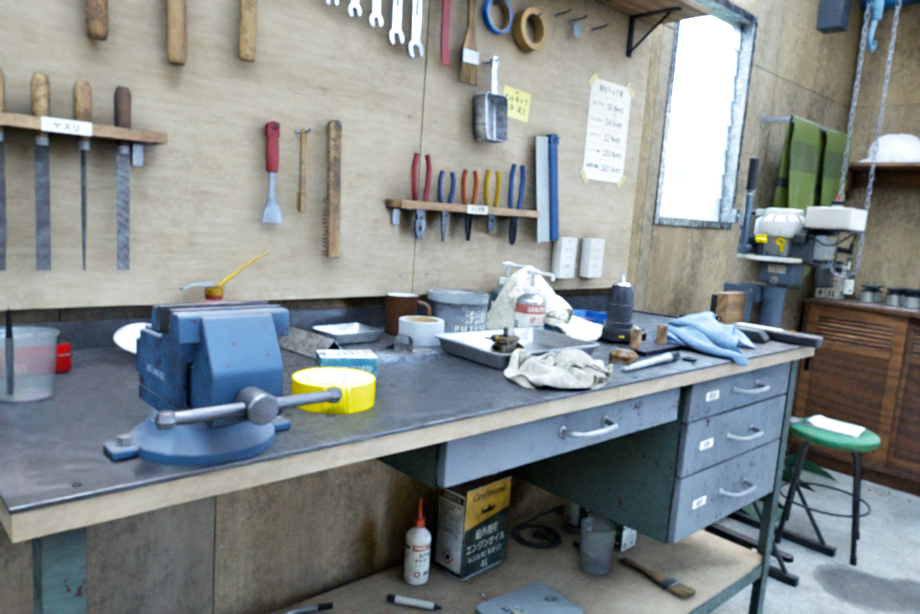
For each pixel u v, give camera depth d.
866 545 2.602
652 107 2.354
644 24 2.178
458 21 1.666
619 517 1.672
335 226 1.463
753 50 2.763
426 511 1.907
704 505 1.652
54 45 1.110
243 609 1.557
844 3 2.350
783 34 2.932
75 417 0.866
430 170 1.623
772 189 3.089
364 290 1.597
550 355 1.298
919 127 3.346
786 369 1.871
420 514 1.708
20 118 1.042
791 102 3.086
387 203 1.596
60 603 0.683
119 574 1.354
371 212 1.577
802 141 2.859
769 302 2.413
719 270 2.864
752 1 2.709
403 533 1.860
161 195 1.257
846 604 2.171
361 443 0.874
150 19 1.200
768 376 1.795
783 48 2.952
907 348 3.155
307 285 1.492
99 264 1.204
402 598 1.619
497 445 1.100
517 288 1.737
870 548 2.579
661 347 1.601
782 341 1.877
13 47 1.073
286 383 1.097
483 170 1.798
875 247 3.508
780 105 3.015
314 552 1.668
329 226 1.454
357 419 0.939
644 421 1.401
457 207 1.673
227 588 1.521
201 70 1.272
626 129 2.195
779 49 2.928
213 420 0.700
